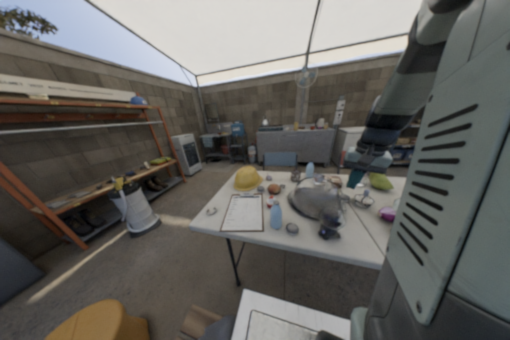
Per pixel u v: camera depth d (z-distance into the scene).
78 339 0.551
